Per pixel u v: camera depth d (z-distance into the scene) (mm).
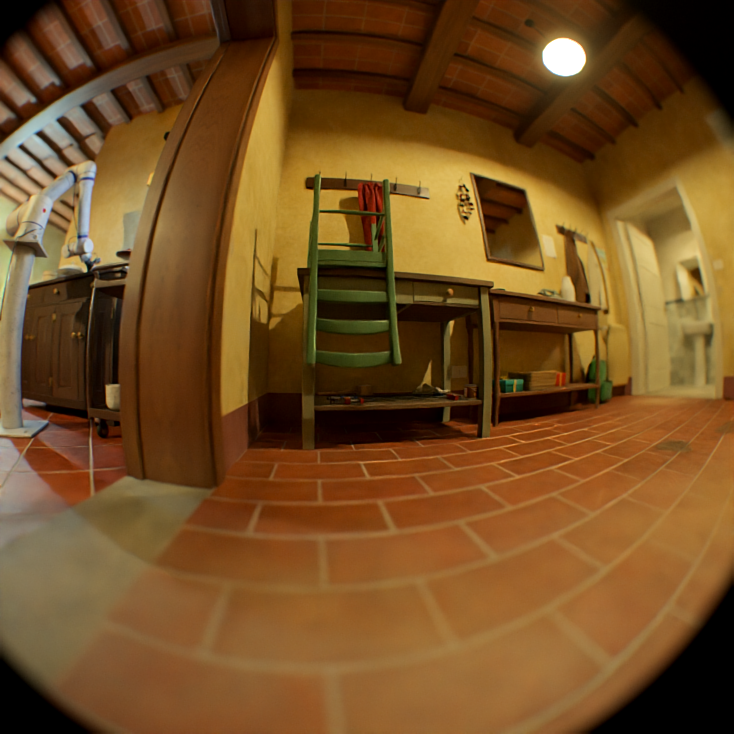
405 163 1829
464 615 237
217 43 1018
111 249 1600
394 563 388
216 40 987
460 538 440
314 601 295
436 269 1788
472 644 181
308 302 1097
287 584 331
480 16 776
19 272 682
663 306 1860
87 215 1174
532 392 1428
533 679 90
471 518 513
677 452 439
